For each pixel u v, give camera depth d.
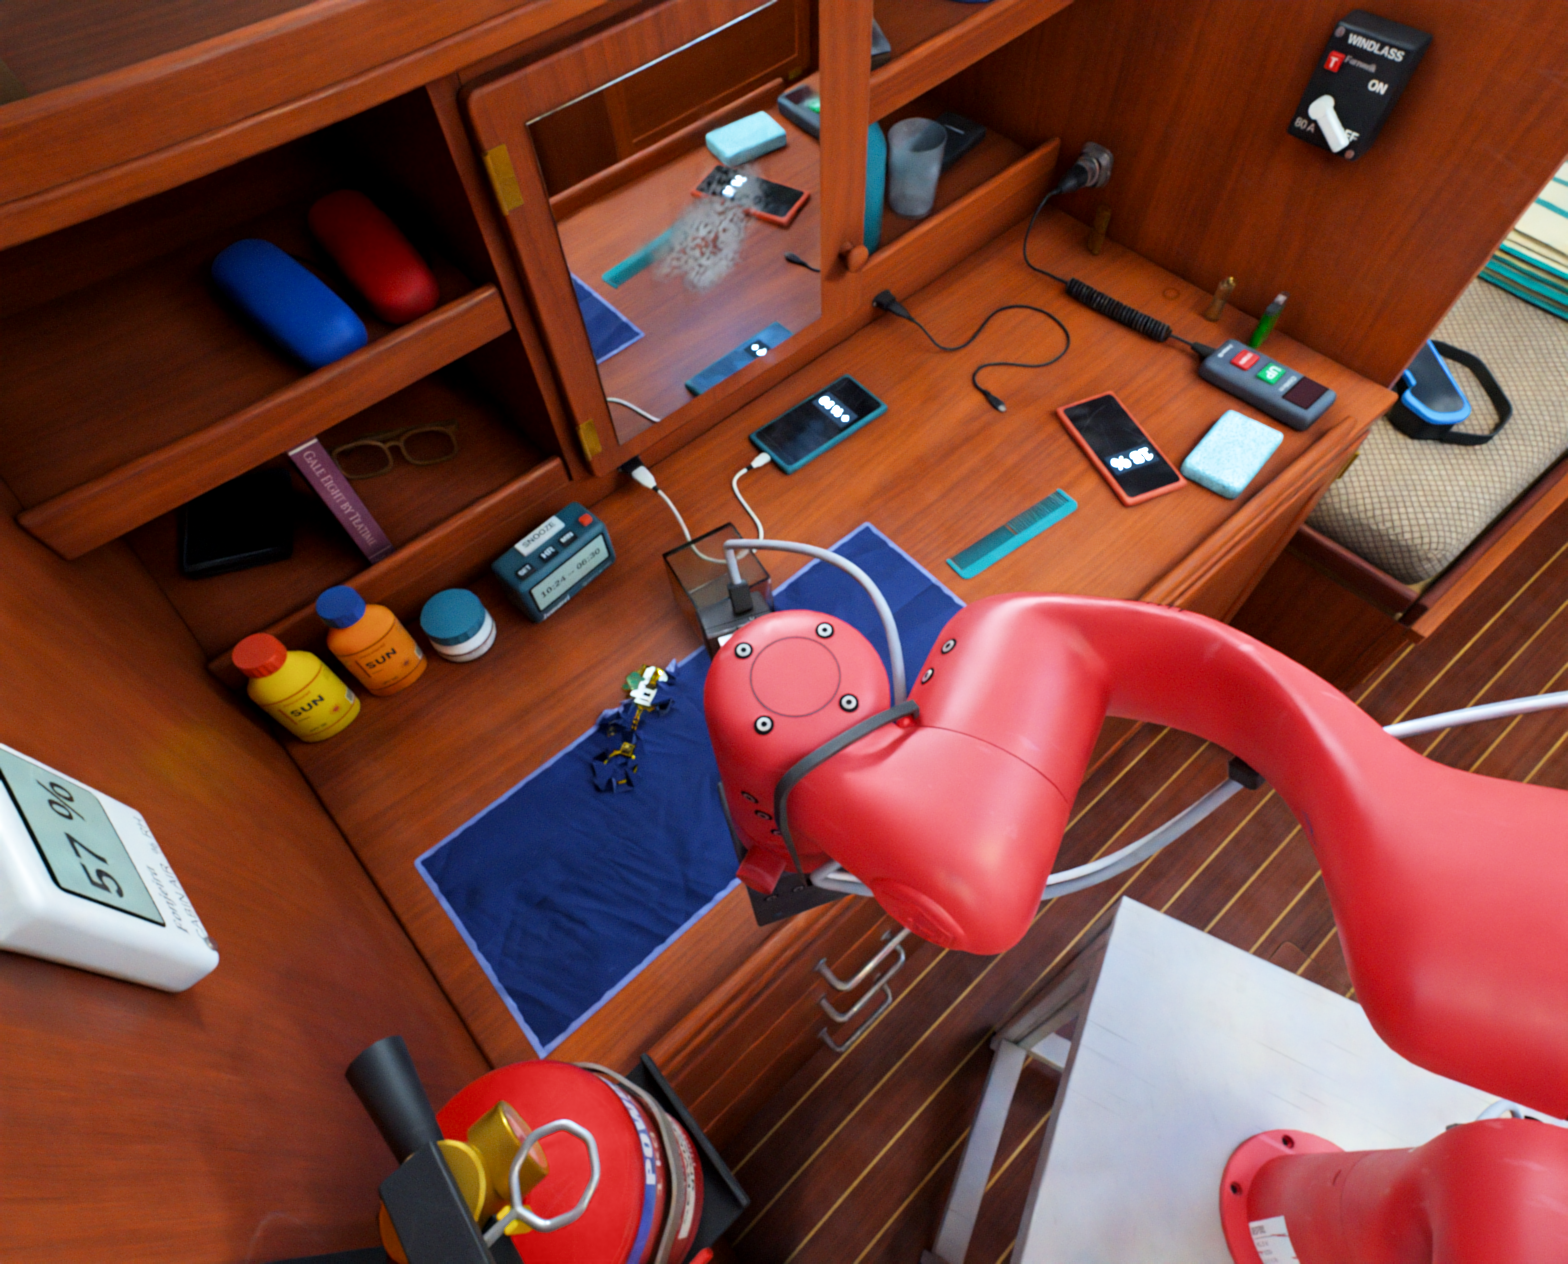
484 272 0.768
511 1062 0.724
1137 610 0.343
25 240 0.531
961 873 0.315
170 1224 0.275
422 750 0.863
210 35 0.605
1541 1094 0.244
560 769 0.847
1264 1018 0.776
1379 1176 0.556
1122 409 1.048
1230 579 1.150
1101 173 1.160
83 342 0.776
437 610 0.889
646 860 0.801
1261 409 1.046
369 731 0.876
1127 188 1.161
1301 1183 0.637
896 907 0.337
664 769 0.845
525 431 0.993
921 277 1.169
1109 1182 0.720
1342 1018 0.776
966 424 1.057
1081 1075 0.757
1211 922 1.535
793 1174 1.368
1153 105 1.077
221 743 0.684
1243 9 0.957
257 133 0.566
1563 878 0.238
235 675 0.837
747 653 0.359
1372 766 0.272
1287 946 1.514
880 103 0.926
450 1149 0.271
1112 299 1.127
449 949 0.769
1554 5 0.798
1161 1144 0.732
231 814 0.583
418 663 0.892
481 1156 0.275
